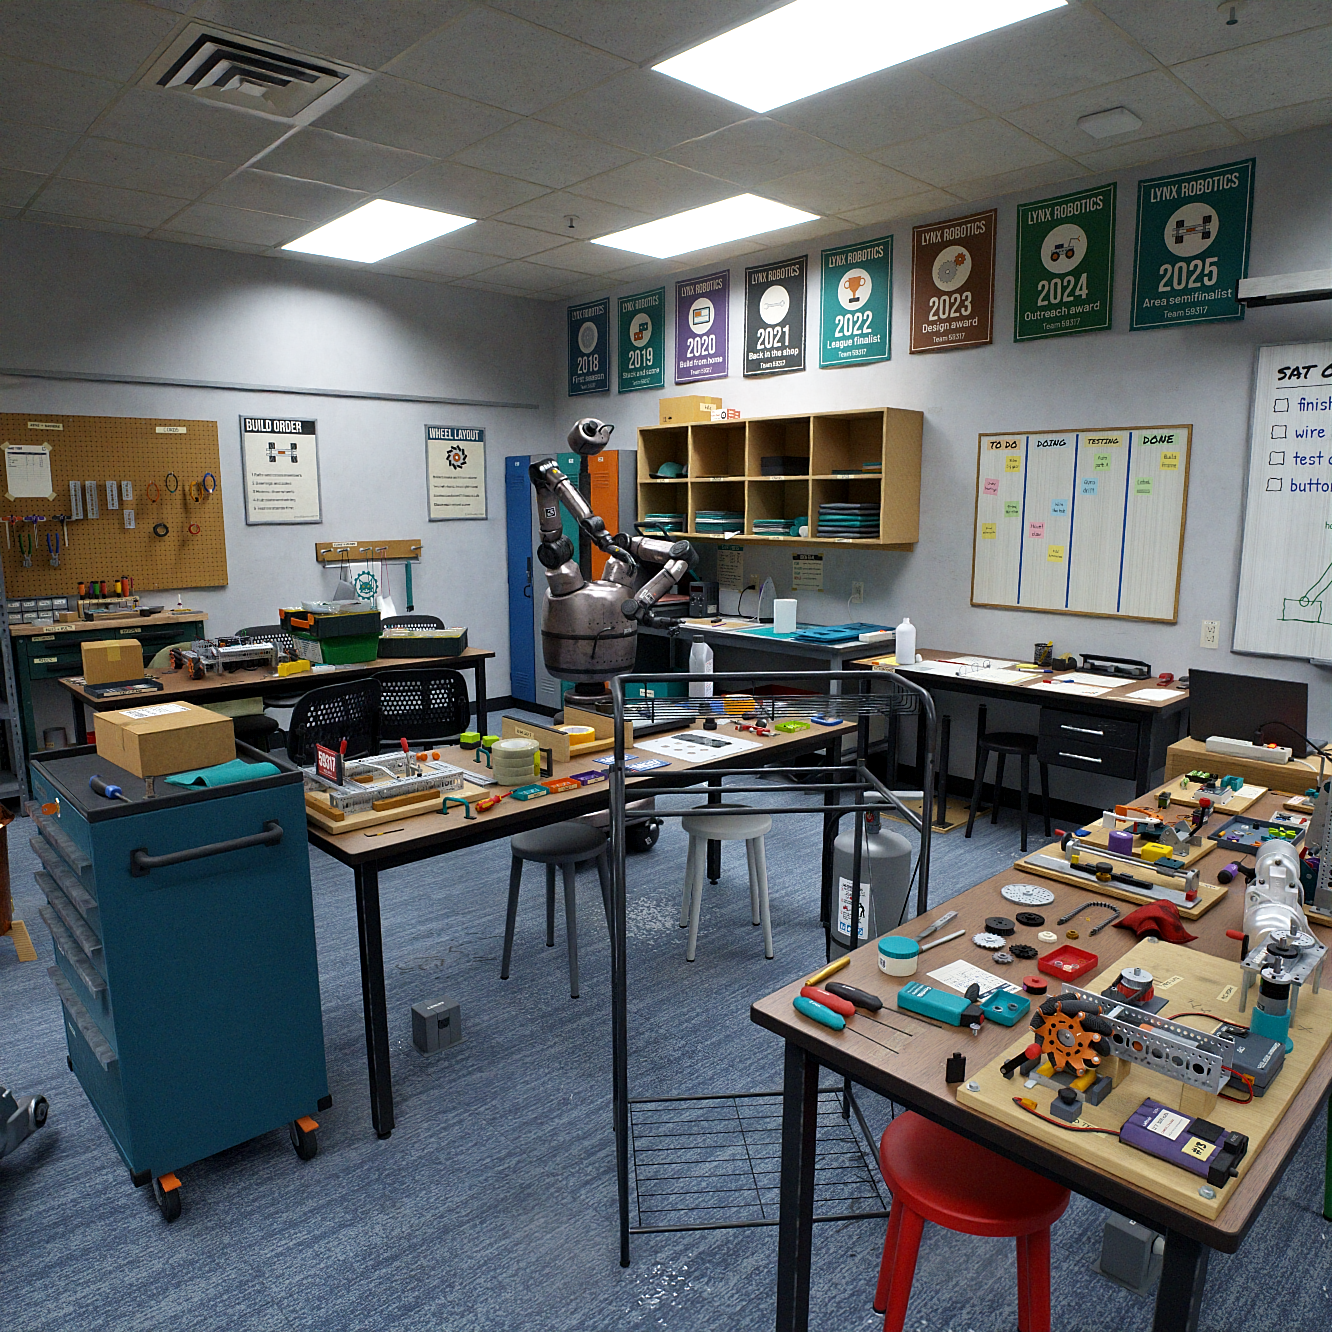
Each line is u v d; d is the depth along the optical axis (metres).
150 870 1.861
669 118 3.548
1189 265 3.857
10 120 3.406
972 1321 1.734
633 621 3.911
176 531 5.334
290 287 5.606
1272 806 2.373
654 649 6.320
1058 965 1.543
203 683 4.026
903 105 3.409
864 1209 2.032
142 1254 1.880
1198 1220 0.986
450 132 3.670
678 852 4.168
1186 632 4.060
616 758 1.690
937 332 4.719
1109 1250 1.829
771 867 3.994
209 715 2.227
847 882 2.510
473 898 3.676
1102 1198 1.113
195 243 5.181
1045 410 4.389
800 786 2.042
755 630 5.221
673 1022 2.794
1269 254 3.651
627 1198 1.847
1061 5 2.655
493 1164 2.177
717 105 3.427
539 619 6.679
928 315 4.748
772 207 4.624
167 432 5.233
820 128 3.638
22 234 4.657
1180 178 3.838
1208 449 3.907
